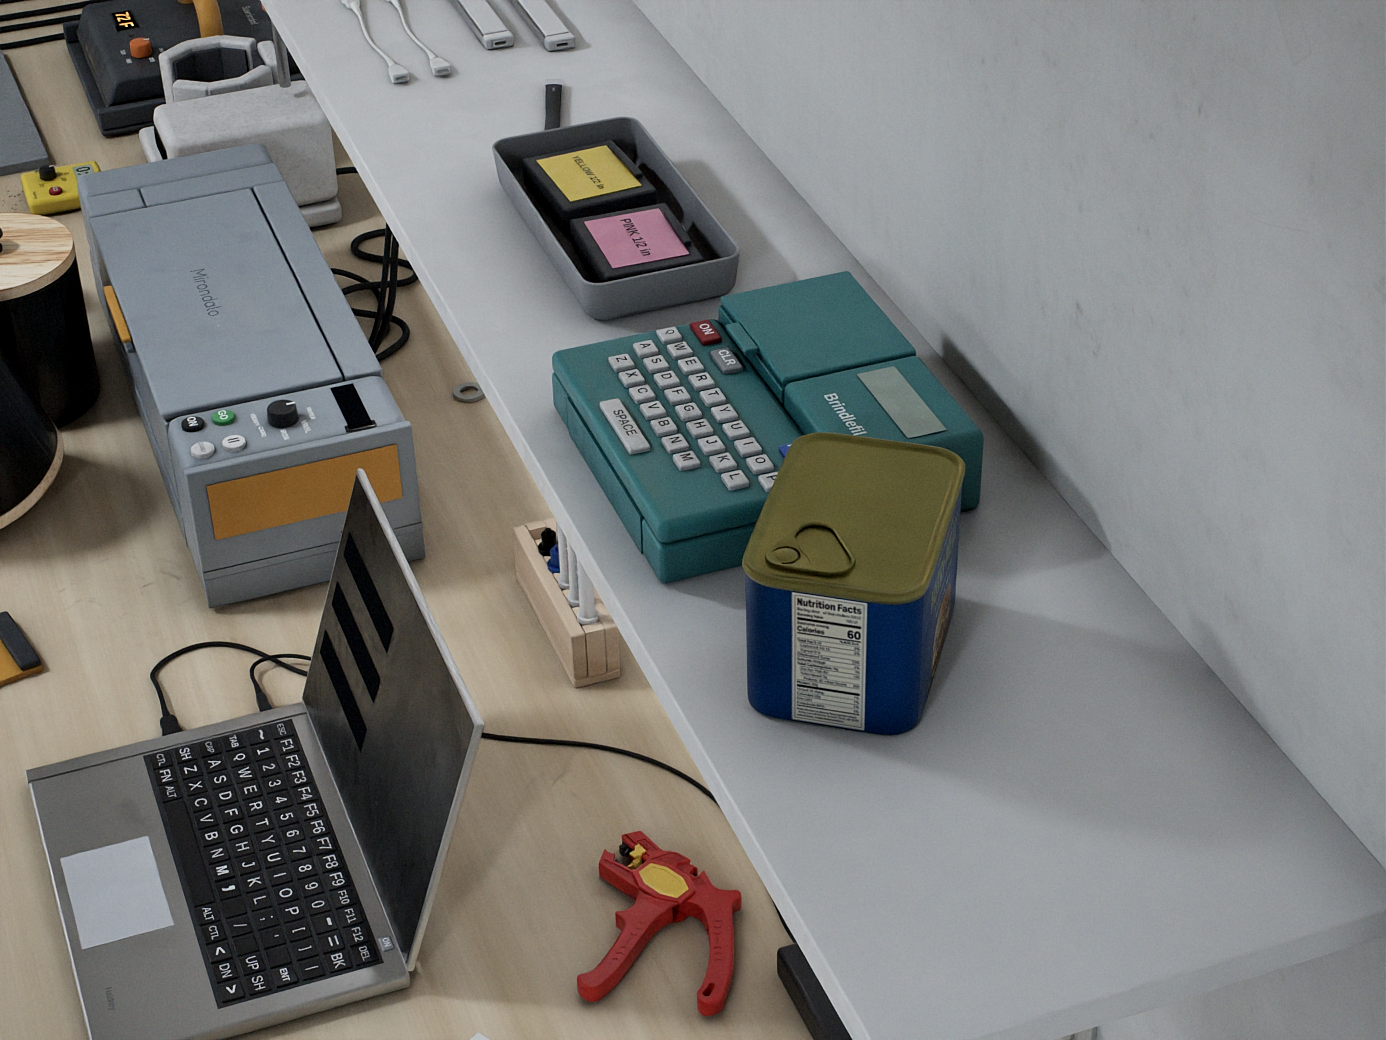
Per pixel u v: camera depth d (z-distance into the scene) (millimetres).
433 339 2430
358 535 1846
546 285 1492
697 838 1850
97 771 1900
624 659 2023
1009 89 1254
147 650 2043
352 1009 1717
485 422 2310
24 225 2302
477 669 2016
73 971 1732
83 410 2330
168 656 2030
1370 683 1053
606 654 1985
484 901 1801
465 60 1746
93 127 2814
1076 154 1200
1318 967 1156
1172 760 1136
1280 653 1121
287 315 2192
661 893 1773
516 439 1373
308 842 1831
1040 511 1295
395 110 1685
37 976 1748
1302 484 1068
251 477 2018
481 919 1786
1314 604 1082
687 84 1709
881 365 1320
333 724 1883
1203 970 1034
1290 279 1039
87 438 2300
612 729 1953
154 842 1835
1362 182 972
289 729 1933
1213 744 1145
